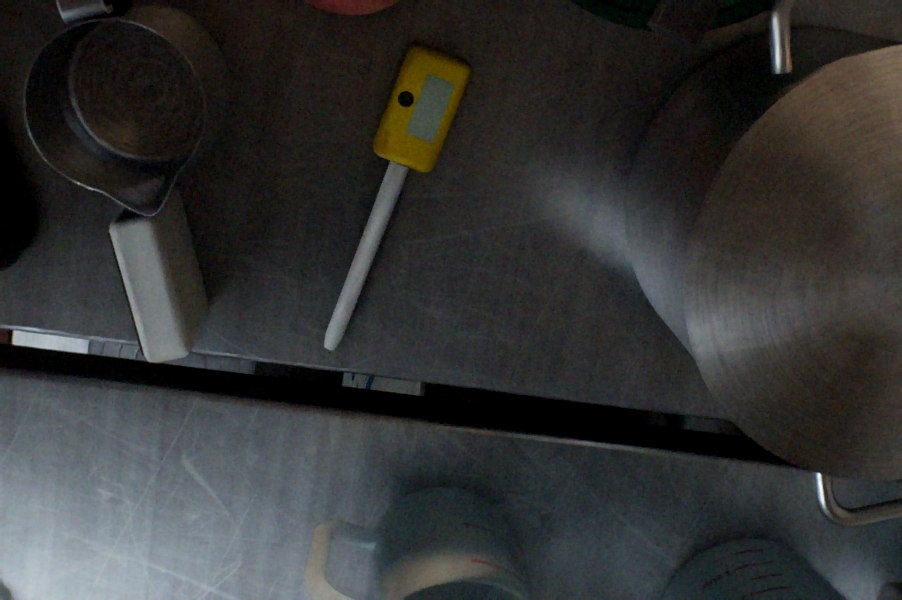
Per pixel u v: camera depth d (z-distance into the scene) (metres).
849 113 0.462
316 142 0.581
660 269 0.537
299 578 0.650
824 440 0.504
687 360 0.634
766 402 0.496
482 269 0.608
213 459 0.625
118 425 0.615
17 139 0.568
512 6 0.571
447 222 0.599
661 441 0.660
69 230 0.583
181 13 0.542
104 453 0.619
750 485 0.660
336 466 0.633
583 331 0.623
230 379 0.639
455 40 0.573
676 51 0.585
